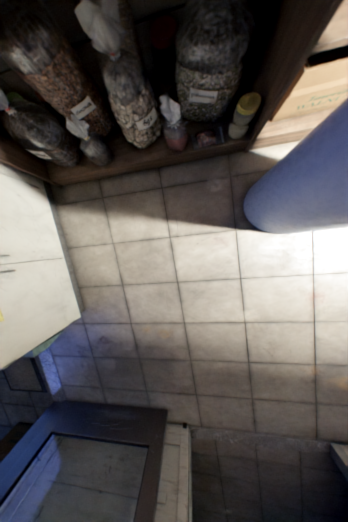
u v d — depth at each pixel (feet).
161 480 2.927
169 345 3.469
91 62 2.007
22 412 4.733
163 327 3.409
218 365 3.367
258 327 3.069
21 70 1.514
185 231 2.951
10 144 2.279
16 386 4.521
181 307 3.256
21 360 4.287
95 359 3.885
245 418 3.506
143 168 2.788
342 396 3.057
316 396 3.143
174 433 3.618
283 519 3.874
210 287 3.074
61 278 2.966
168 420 3.874
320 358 2.988
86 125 2.021
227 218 2.791
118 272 3.336
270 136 2.234
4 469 3.056
